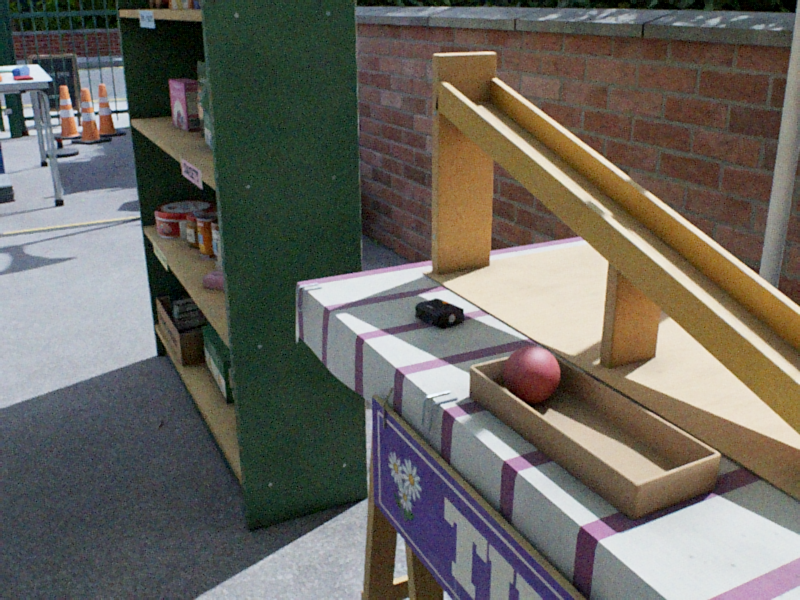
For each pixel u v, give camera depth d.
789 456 0.717
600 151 2.401
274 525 1.845
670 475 0.640
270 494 1.816
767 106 1.849
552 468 0.711
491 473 0.745
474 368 0.826
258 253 1.625
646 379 0.868
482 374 0.812
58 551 1.752
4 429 2.261
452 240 1.196
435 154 1.148
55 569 1.695
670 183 2.167
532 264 1.248
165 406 2.393
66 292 3.344
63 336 2.900
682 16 2.078
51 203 4.854
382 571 1.267
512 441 0.755
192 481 2.016
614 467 0.648
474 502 0.753
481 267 1.235
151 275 2.632
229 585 1.652
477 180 1.183
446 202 1.171
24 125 7.358
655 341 0.913
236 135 1.531
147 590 1.636
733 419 0.783
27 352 2.767
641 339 0.902
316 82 1.569
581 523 0.635
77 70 7.935
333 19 1.545
